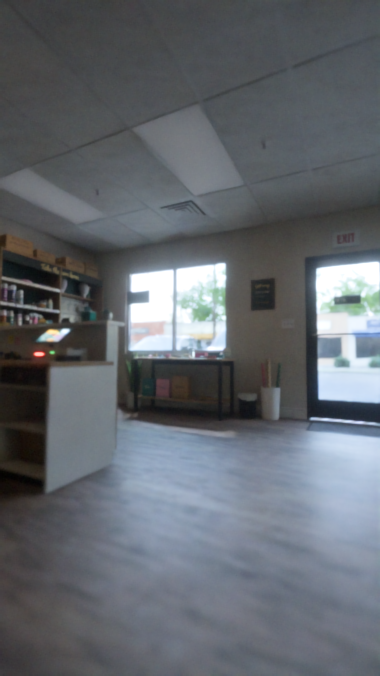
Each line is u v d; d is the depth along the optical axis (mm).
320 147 2741
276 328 4234
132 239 4966
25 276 4432
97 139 2668
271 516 1587
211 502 1735
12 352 2686
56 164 3014
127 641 888
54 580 1126
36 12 1669
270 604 1024
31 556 1259
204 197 3628
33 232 4588
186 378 4211
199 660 833
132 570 1182
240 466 2302
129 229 4570
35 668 808
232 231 4579
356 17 1682
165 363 4790
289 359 4140
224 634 912
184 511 1633
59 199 3698
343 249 3924
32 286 4239
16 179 3278
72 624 942
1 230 4158
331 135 2590
